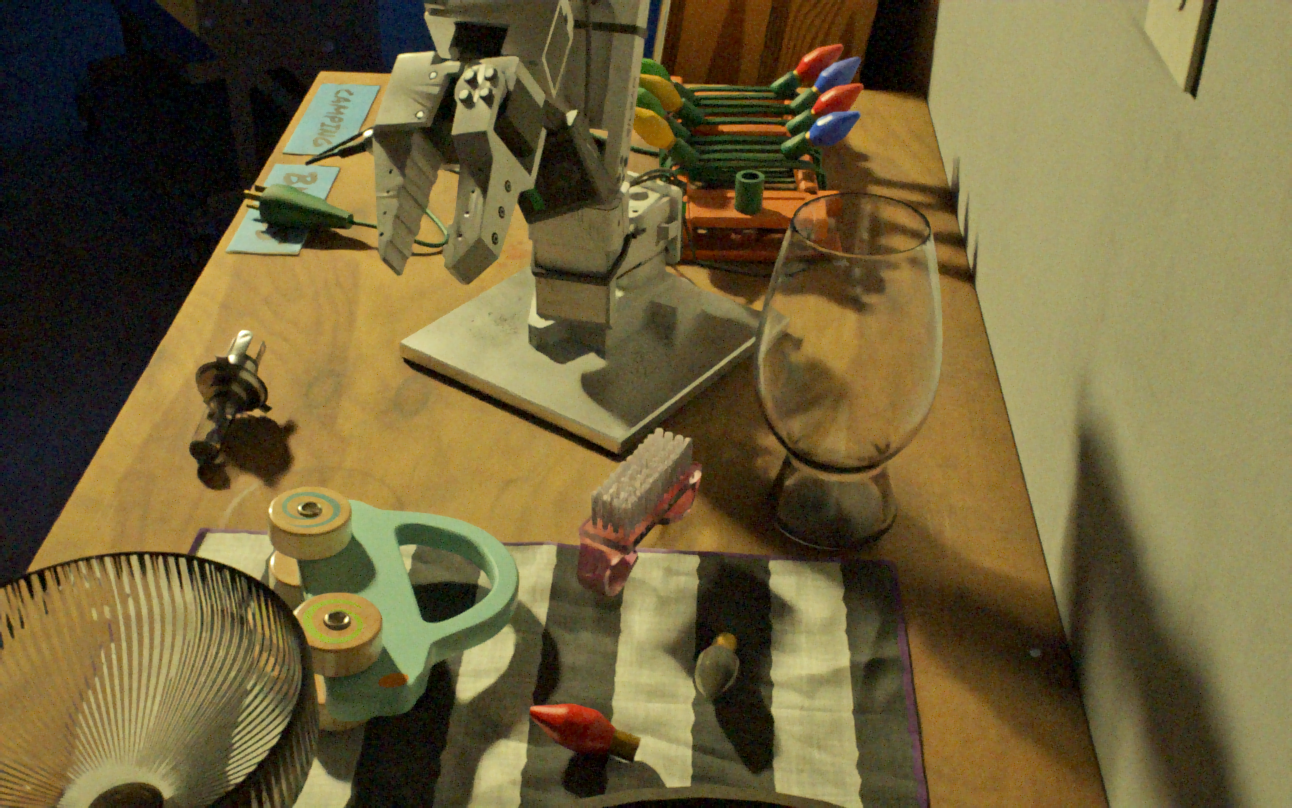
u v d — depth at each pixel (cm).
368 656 67.8
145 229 293.2
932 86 128.4
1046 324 83.0
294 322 99.4
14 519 219.8
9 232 291.6
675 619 76.1
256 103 312.4
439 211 112.6
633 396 90.6
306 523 74.0
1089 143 75.4
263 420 90.2
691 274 105.2
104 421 240.2
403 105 67.0
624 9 85.0
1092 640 70.9
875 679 72.8
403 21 386.9
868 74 179.4
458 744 69.1
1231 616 53.1
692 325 97.4
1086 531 72.8
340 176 117.2
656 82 111.4
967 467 87.1
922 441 89.2
